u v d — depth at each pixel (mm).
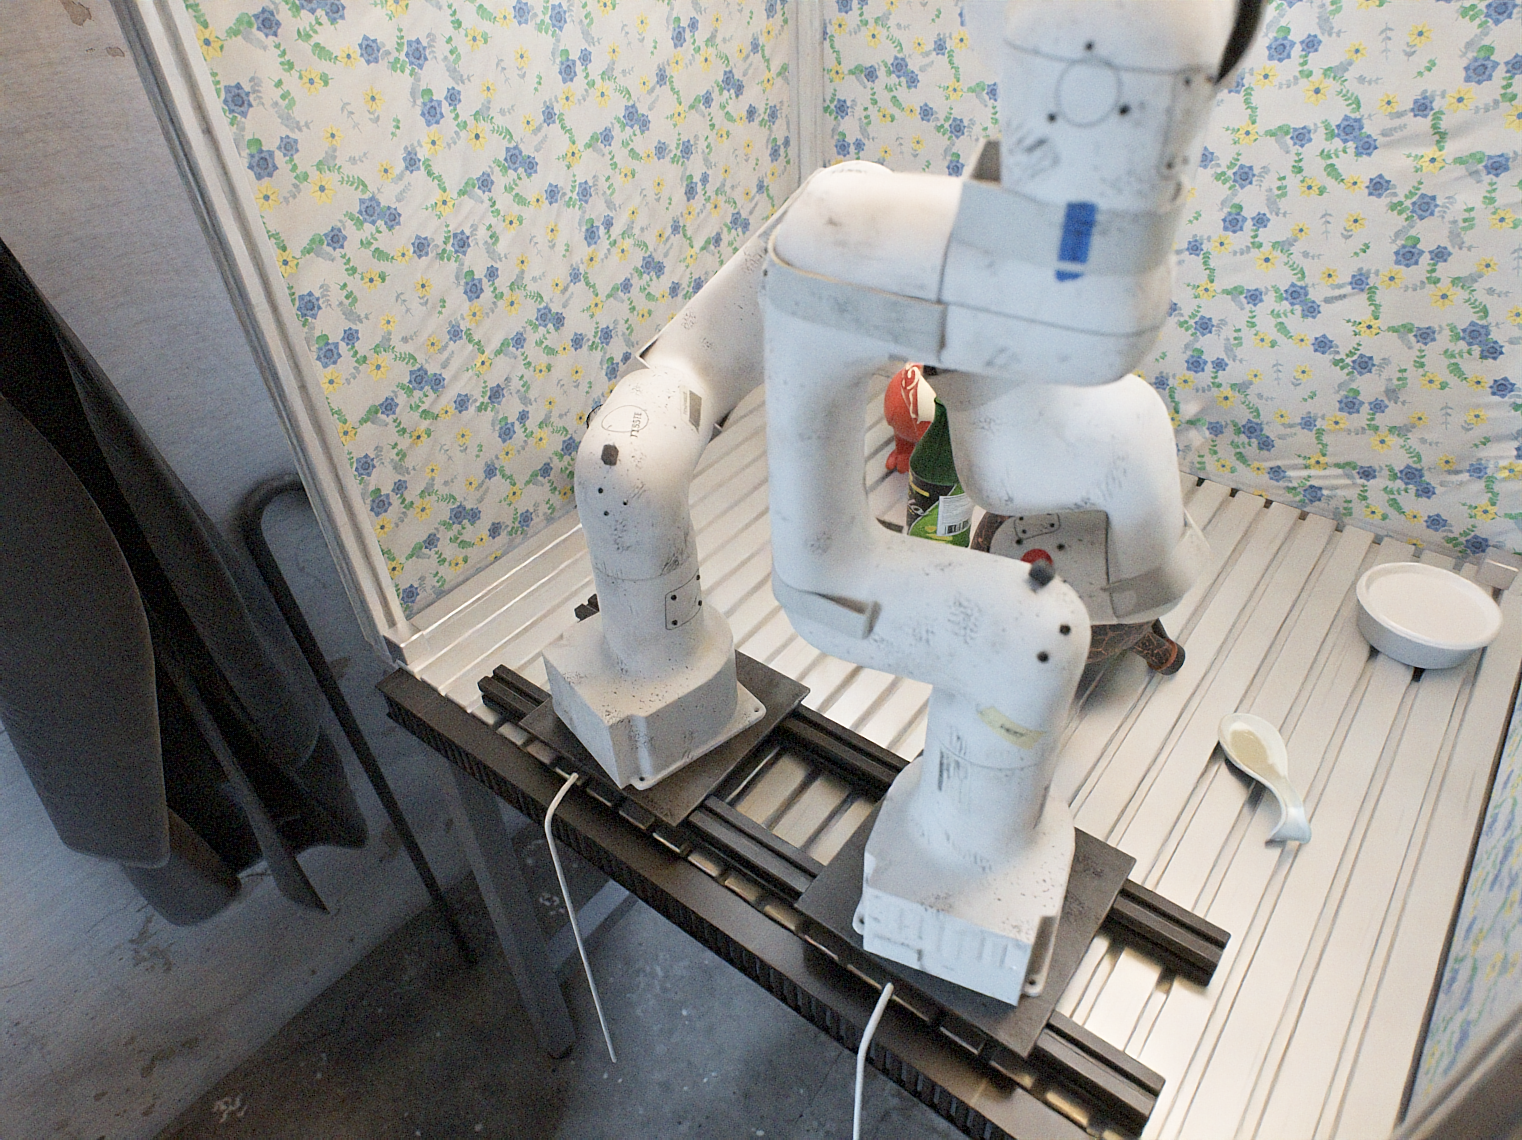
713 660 783
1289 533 1075
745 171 1165
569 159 954
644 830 800
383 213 821
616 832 798
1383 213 895
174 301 1028
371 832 1550
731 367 729
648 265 1094
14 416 815
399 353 883
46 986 1225
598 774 795
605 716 742
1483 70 801
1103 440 555
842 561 538
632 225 1052
